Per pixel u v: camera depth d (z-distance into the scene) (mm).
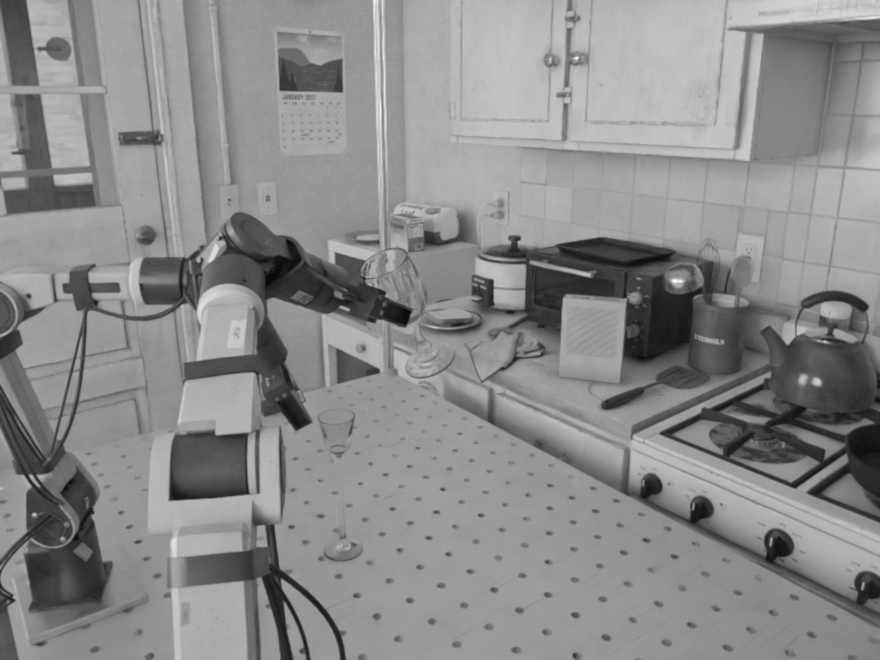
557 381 1590
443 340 1871
